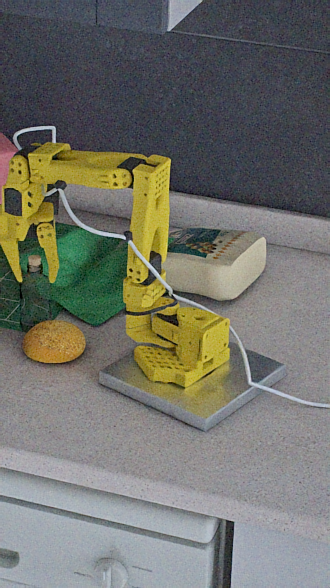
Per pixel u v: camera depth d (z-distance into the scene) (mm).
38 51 2117
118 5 1688
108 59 2086
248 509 1582
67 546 1710
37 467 1655
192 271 1935
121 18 1694
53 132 1849
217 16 2002
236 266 1937
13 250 1815
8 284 1984
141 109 2104
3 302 1941
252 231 2013
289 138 2047
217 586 1738
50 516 1698
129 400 1748
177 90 2071
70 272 1994
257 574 1645
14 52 2131
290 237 2094
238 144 2077
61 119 2155
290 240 2096
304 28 1969
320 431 1701
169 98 2081
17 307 1930
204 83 2053
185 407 1705
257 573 1644
